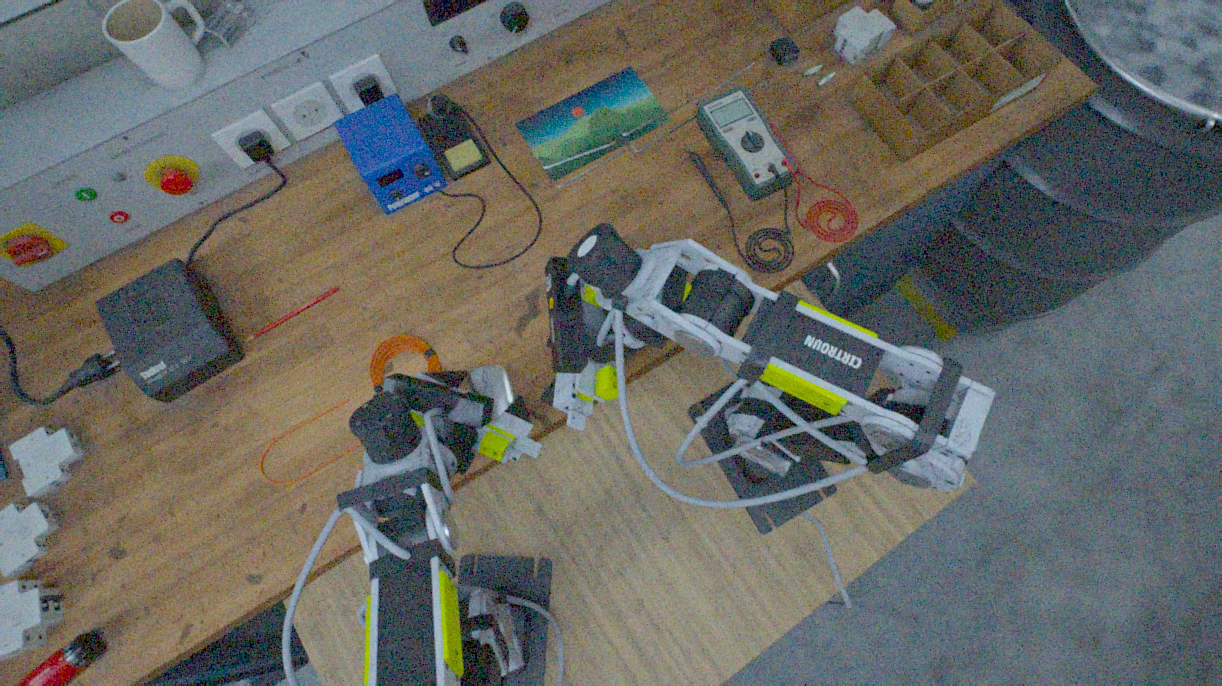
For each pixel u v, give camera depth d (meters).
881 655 1.622
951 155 1.063
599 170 1.072
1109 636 1.622
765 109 1.104
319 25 0.944
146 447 0.934
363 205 1.062
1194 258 1.965
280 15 0.953
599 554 0.921
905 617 1.650
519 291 1.001
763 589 0.899
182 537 0.889
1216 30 1.208
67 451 0.917
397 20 0.987
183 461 0.925
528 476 0.961
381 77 1.043
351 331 0.986
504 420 0.811
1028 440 1.793
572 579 0.910
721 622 0.886
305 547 0.880
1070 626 1.632
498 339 0.975
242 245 1.043
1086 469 1.762
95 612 0.859
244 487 0.910
